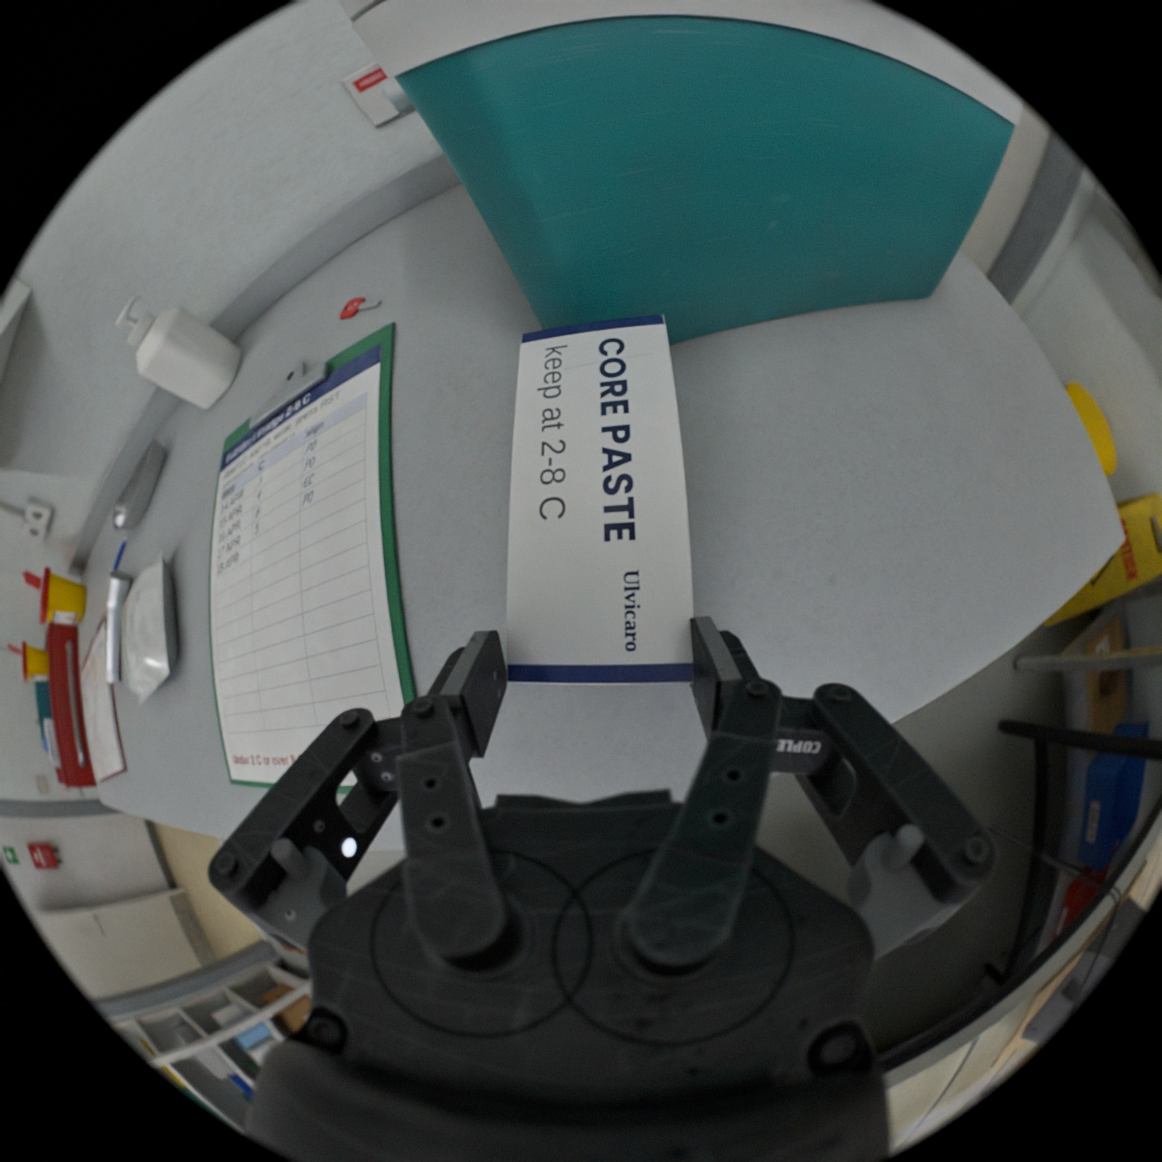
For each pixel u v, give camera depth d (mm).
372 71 115
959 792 785
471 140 74
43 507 266
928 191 83
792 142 77
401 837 193
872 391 178
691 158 89
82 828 796
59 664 425
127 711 303
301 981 967
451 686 100
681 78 54
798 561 176
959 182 67
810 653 168
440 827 56
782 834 905
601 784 178
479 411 224
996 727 785
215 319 297
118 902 743
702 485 190
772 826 916
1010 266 449
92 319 148
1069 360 496
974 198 72
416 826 53
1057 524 137
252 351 319
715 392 196
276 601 233
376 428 235
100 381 238
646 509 132
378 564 216
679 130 77
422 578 214
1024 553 144
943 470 163
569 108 65
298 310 308
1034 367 148
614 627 128
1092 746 353
